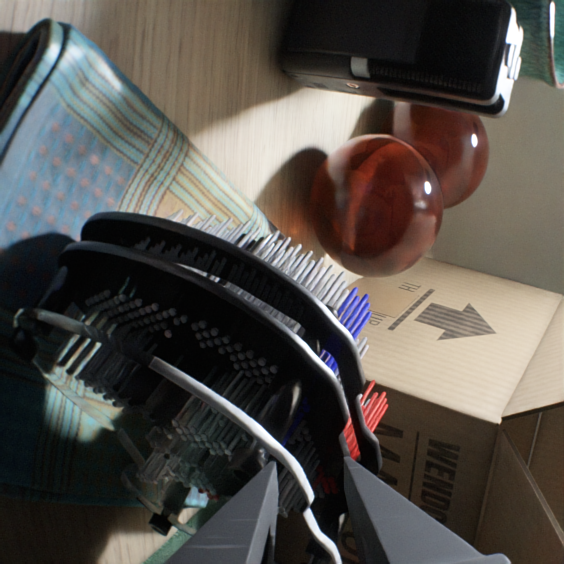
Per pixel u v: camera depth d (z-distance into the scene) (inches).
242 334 8.19
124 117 9.55
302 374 8.10
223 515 5.71
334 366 9.24
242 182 14.13
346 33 12.90
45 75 7.41
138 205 10.64
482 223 26.85
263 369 8.52
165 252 8.65
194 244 8.25
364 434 10.25
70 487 10.25
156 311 8.67
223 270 8.42
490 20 12.06
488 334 18.77
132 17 9.59
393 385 15.95
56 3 7.92
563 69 17.09
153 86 10.68
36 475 9.53
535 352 18.03
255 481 6.39
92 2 8.62
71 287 8.46
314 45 13.20
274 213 15.71
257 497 6.07
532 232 26.03
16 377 8.88
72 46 7.65
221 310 7.97
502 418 15.14
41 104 7.60
